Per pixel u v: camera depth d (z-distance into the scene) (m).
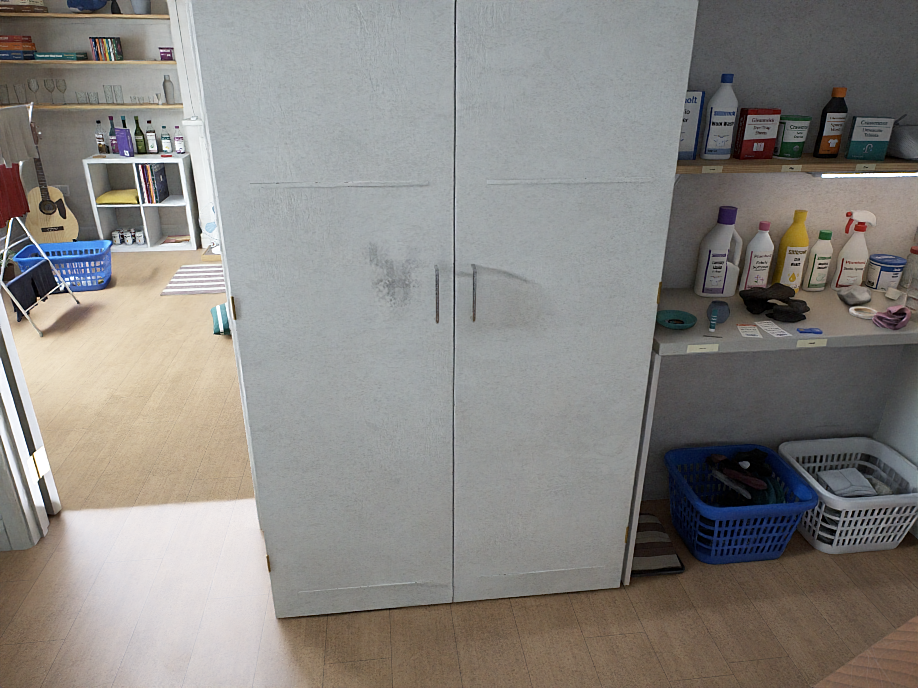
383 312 1.704
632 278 1.753
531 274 1.713
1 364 2.210
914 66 2.077
